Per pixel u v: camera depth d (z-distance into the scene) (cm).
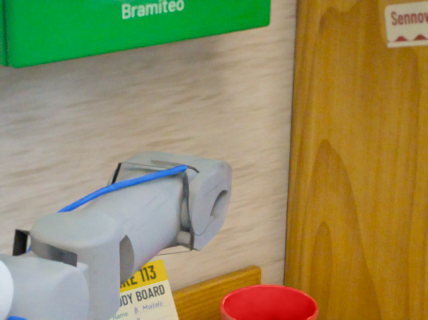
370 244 134.8
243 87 134.1
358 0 127.0
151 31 108.0
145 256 89.7
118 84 122.6
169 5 108.3
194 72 128.7
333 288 141.8
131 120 125.3
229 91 132.9
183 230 96.6
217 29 113.0
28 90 115.8
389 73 126.0
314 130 137.6
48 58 101.8
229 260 141.9
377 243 133.8
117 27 105.4
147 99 125.7
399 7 122.6
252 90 135.1
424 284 129.5
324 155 137.3
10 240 120.3
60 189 122.2
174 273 136.7
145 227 89.4
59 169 121.3
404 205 129.0
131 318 121.4
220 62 130.6
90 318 84.1
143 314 122.3
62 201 122.9
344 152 134.5
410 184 127.5
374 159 131.0
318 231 141.4
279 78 137.3
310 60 135.3
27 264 77.6
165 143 129.3
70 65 118.0
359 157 132.8
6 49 100.7
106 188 90.8
